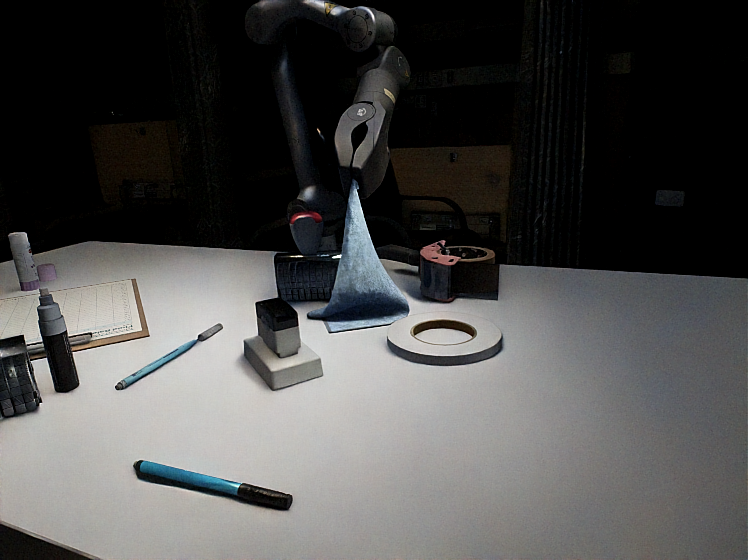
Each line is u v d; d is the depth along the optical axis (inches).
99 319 29.84
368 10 31.03
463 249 33.99
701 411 18.12
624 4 162.67
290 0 34.48
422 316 26.94
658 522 13.34
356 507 14.38
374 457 16.49
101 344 26.35
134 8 274.72
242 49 219.83
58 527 14.21
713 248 70.12
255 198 241.03
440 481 15.25
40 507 15.02
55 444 18.08
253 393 20.89
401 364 22.75
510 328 26.06
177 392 21.28
